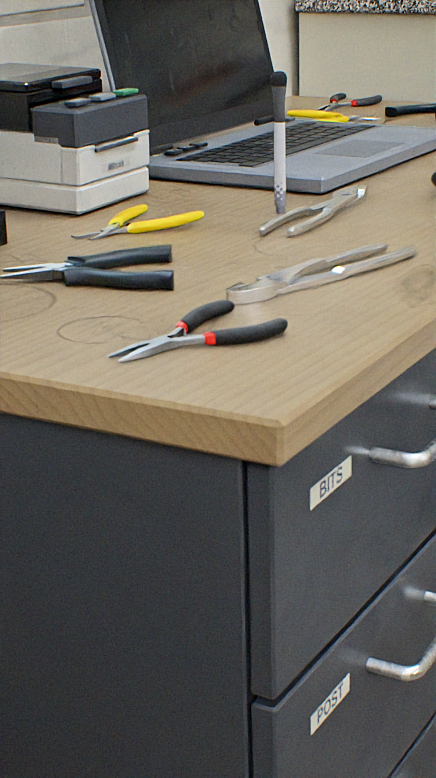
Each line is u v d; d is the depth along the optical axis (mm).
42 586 890
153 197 1340
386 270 1049
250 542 794
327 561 862
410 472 973
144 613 852
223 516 796
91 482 840
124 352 859
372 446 901
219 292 1001
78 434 833
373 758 994
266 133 1574
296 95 2099
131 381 816
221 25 1593
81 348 880
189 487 803
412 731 1065
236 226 1208
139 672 870
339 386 807
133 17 1451
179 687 856
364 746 973
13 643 920
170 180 1422
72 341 895
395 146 1475
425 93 1969
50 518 867
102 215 1266
